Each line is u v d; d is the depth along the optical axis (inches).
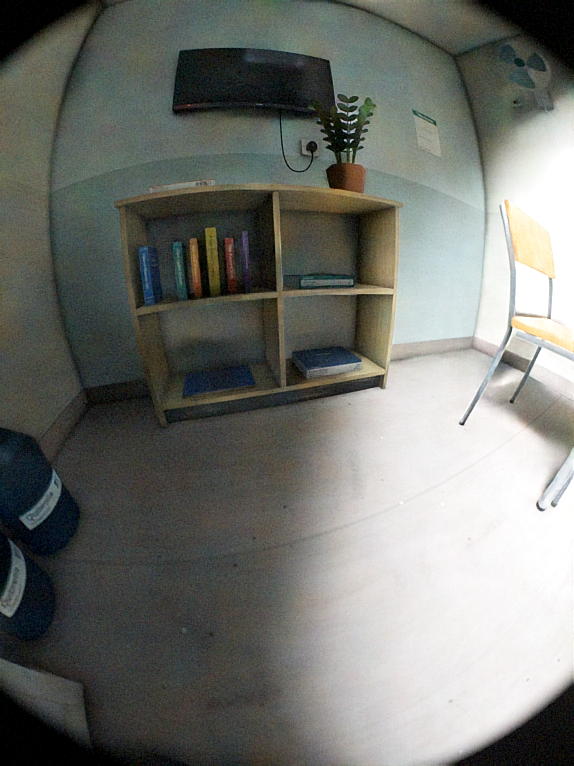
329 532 19.43
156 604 12.48
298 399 40.28
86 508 19.88
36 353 25.46
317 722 4.55
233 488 24.65
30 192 17.66
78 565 13.58
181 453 29.64
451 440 28.77
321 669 8.54
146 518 20.25
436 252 47.24
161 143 25.98
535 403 33.39
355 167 27.95
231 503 22.82
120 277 33.94
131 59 13.32
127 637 9.14
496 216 42.55
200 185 24.55
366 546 17.65
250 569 16.37
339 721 4.41
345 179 29.16
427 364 52.82
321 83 23.79
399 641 9.47
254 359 46.18
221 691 6.78
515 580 10.09
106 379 39.96
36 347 25.49
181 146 27.28
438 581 13.11
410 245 45.02
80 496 21.19
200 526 20.11
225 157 30.20
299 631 11.46
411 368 51.05
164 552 17.11
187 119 24.98
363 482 24.53
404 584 13.73
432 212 42.74
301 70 21.75
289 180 34.51
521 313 44.31
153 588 13.74
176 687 6.41
